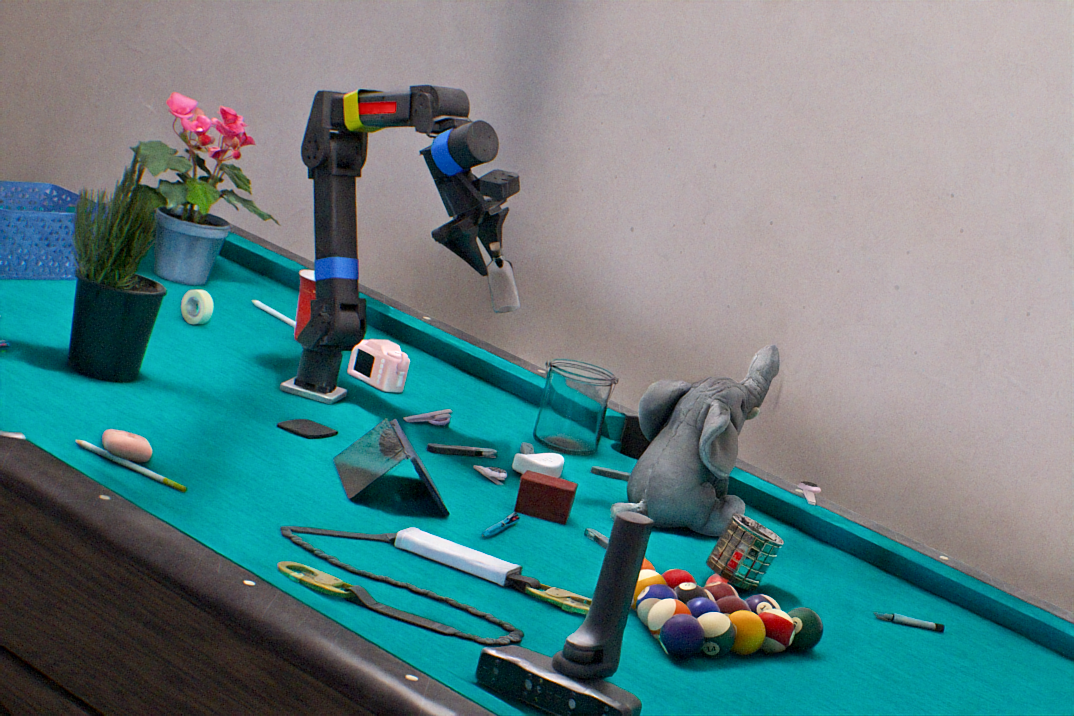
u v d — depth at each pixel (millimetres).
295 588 3591
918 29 5889
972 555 5804
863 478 5975
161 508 3764
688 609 3902
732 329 6194
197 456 4196
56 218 4969
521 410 4970
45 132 7700
